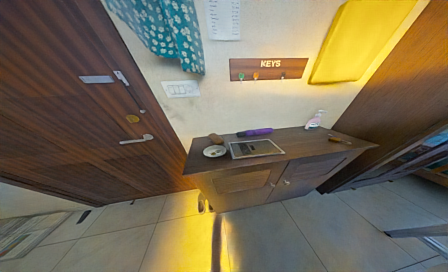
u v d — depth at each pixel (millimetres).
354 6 346
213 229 833
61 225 910
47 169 628
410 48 459
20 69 342
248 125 673
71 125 482
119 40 328
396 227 792
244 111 597
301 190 831
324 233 779
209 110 555
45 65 346
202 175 412
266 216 900
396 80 508
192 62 336
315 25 396
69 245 784
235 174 454
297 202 996
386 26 383
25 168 601
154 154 702
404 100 498
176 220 904
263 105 592
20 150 520
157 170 817
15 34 296
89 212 992
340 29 382
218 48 392
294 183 680
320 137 578
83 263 696
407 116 499
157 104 476
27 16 280
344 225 818
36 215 957
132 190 952
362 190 1077
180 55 305
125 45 339
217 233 809
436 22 399
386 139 576
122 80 402
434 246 578
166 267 663
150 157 709
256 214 918
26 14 278
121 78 393
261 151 467
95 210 1016
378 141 606
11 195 731
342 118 751
